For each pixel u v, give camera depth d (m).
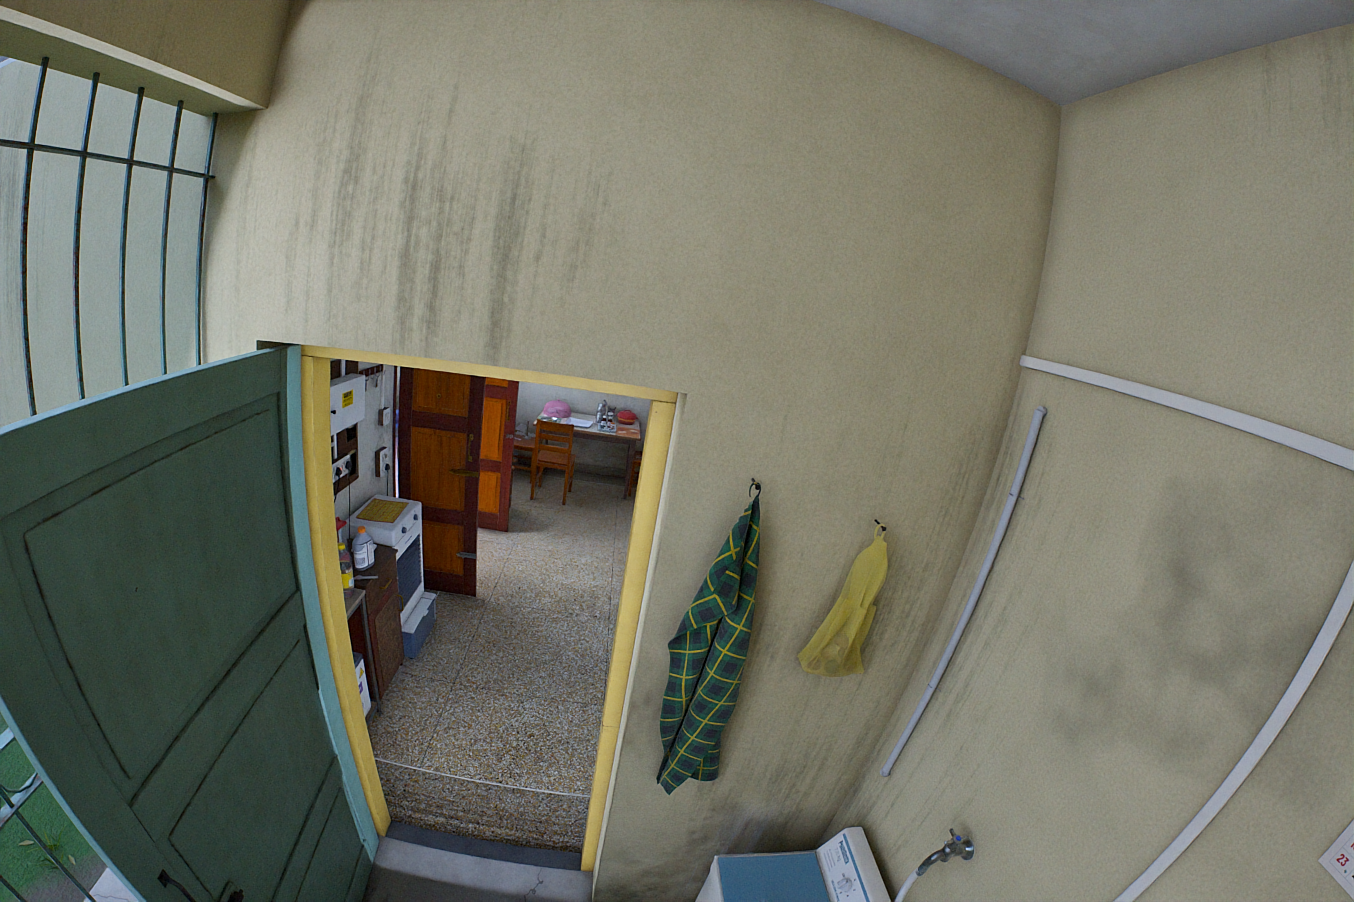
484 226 0.911
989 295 0.987
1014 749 0.843
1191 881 0.358
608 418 5.953
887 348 1.016
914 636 1.247
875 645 1.246
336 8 0.737
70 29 0.291
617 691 1.443
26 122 0.662
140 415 0.570
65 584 0.419
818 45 0.824
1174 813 0.442
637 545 1.299
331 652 1.377
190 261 0.872
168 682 0.628
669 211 0.921
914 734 1.205
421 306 0.949
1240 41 0.357
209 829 0.658
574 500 5.628
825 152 0.893
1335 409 0.325
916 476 1.106
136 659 0.553
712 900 1.154
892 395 1.046
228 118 0.784
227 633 0.831
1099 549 0.756
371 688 2.355
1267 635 0.390
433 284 0.938
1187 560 0.559
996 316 1.002
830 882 1.136
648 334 0.989
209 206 0.840
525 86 0.832
